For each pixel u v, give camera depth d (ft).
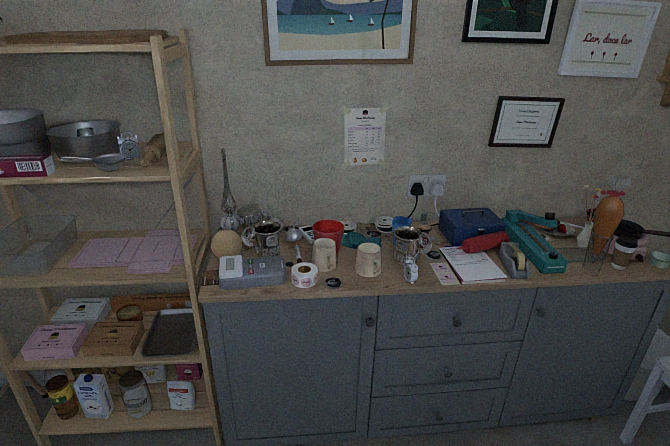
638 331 5.021
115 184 5.082
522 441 5.698
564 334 4.903
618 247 4.608
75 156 4.108
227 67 4.630
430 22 4.631
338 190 5.413
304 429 5.171
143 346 4.973
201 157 4.958
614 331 4.974
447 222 5.195
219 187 5.235
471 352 4.848
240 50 4.567
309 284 4.292
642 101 5.282
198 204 5.306
